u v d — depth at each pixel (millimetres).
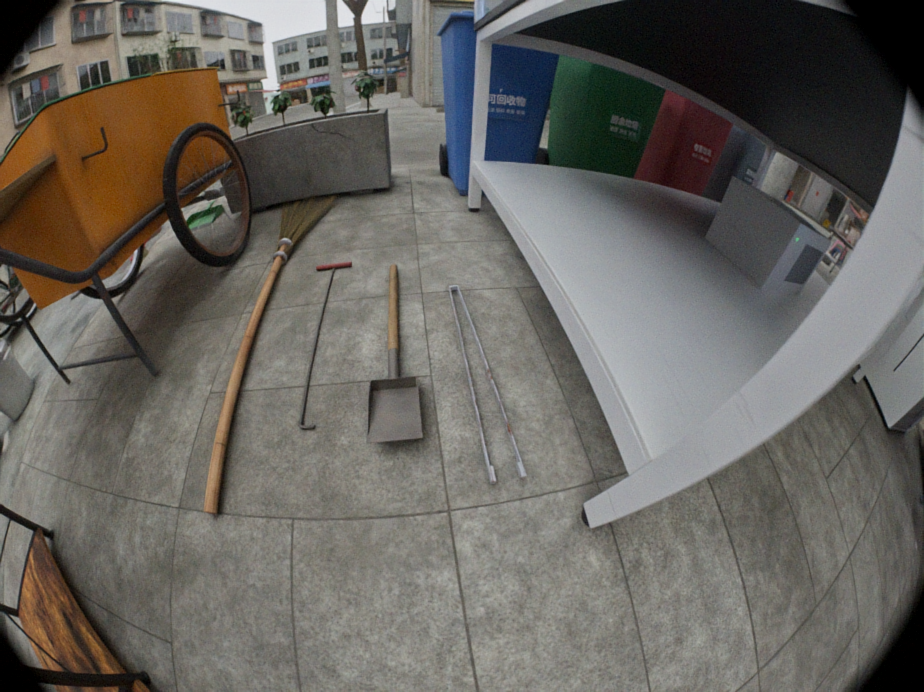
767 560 325
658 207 867
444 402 609
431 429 568
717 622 275
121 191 418
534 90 943
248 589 340
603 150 1177
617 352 393
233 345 695
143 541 339
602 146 1159
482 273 909
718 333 432
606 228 671
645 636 297
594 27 418
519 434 564
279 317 767
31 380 494
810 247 439
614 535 429
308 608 339
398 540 431
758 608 261
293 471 495
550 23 470
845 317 80
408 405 578
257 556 383
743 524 395
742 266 612
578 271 524
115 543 309
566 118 1207
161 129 494
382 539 430
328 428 559
